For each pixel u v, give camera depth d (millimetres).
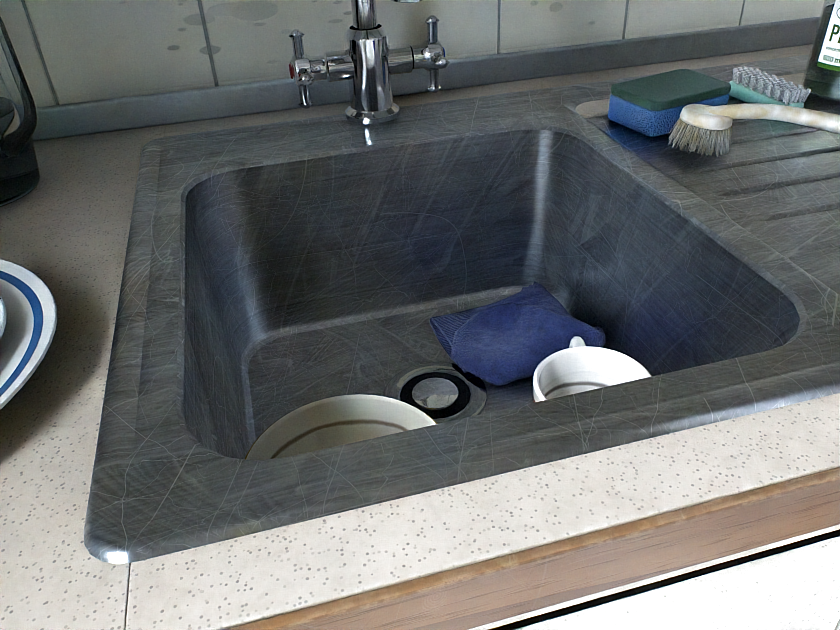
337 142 646
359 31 639
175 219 527
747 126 655
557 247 704
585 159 633
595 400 344
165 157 632
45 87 678
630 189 568
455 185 673
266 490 305
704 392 345
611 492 299
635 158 588
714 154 604
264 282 669
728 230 479
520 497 299
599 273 635
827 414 333
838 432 323
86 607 264
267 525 290
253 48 709
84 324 421
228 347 603
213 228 614
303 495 299
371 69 652
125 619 260
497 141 663
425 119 688
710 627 392
